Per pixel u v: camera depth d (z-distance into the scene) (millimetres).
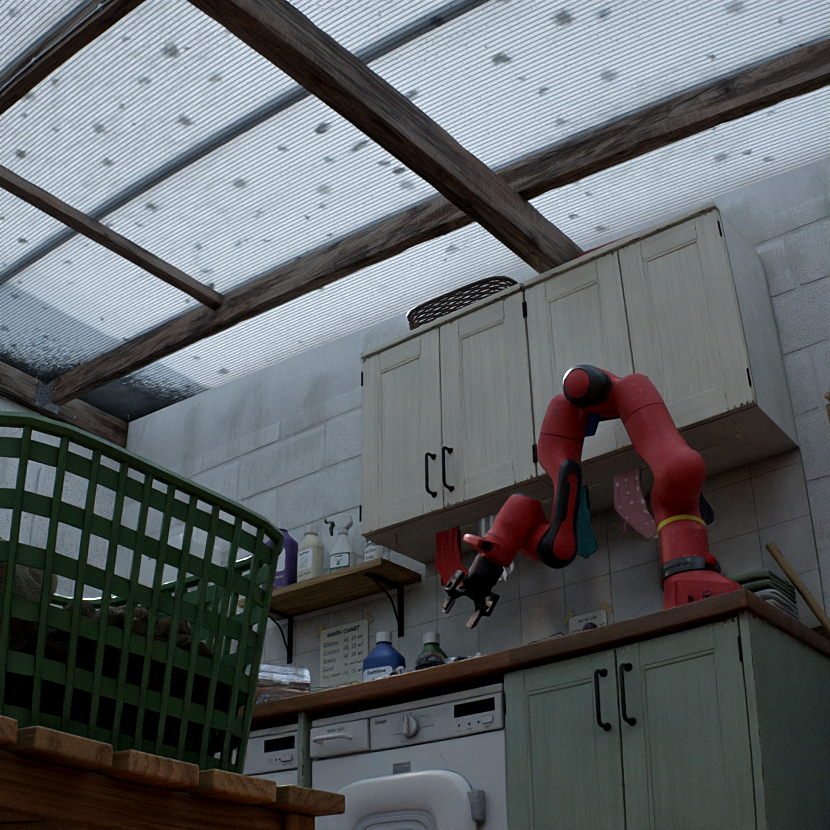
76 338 4304
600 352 3014
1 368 4470
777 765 2075
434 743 2551
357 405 4037
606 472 2969
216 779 904
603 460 2905
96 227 3567
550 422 2723
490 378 3235
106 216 3561
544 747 2345
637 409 2569
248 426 4403
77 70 2915
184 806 907
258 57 2886
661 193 3367
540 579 3239
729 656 2147
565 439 2703
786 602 2513
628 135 3020
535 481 3013
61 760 805
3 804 765
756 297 2964
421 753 2563
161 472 993
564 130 3127
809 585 2694
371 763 2644
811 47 2713
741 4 2614
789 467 2856
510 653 2461
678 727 2164
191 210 3532
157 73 2939
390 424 3425
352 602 3694
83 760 803
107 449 948
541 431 2747
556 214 3498
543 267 3291
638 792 2154
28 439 898
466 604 3376
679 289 2920
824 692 2439
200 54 2872
